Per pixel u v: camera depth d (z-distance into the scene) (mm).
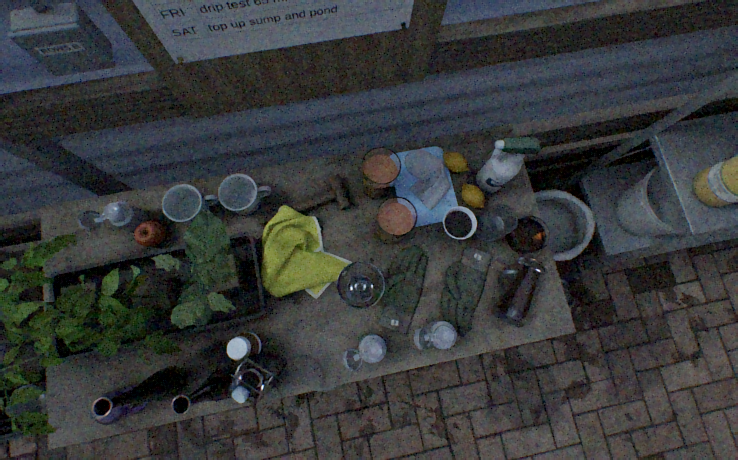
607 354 1793
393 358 932
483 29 791
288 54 708
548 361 1776
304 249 960
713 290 1872
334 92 855
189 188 936
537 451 1695
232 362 918
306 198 1011
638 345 1808
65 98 729
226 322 894
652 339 1814
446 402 1724
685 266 1895
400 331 939
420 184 1022
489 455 1683
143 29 590
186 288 776
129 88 737
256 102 832
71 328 668
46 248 786
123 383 901
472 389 1740
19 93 728
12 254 1220
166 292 873
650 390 1764
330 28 663
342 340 937
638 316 1834
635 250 1536
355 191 1019
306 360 925
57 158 955
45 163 949
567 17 804
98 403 629
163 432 1661
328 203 1010
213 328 934
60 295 864
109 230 976
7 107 721
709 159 1337
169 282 889
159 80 743
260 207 1001
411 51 771
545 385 1753
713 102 1536
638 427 1730
